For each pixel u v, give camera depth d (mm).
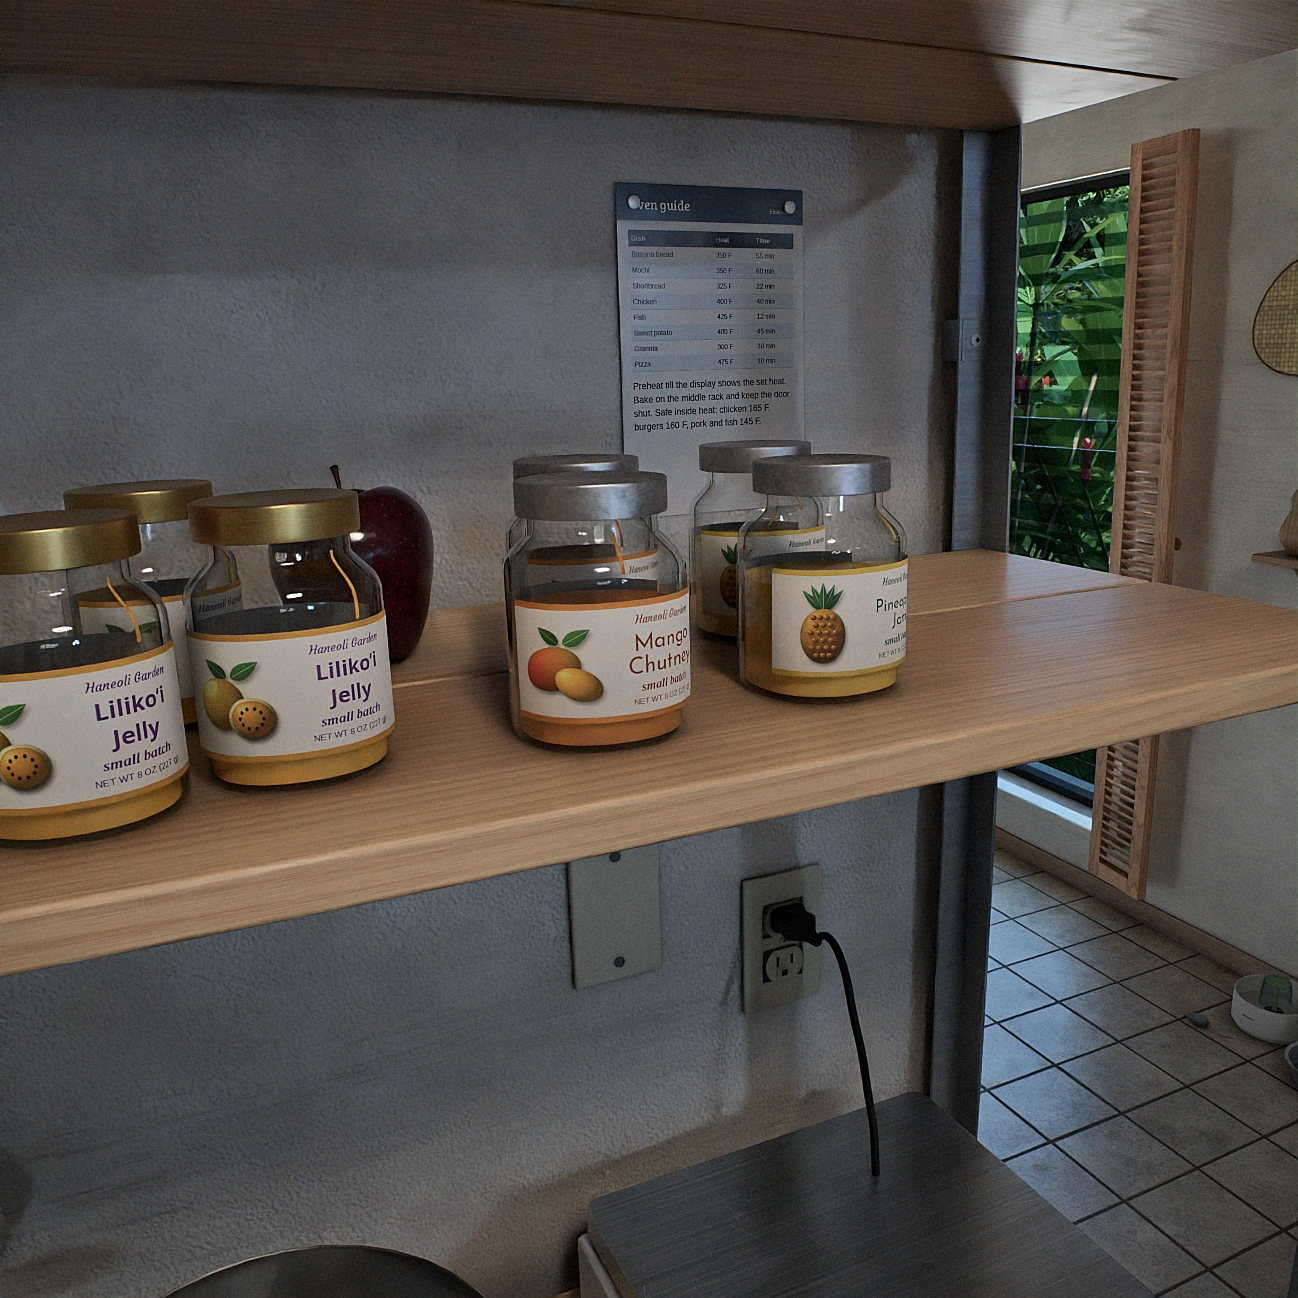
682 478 772
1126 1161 2259
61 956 314
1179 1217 2097
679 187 728
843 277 793
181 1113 720
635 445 753
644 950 833
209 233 623
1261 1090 2457
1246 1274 1951
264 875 334
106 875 329
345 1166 775
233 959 714
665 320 743
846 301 798
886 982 946
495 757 423
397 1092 780
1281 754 2768
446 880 358
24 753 336
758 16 513
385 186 657
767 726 449
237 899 332
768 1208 769
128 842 353
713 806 394
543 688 415
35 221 587
